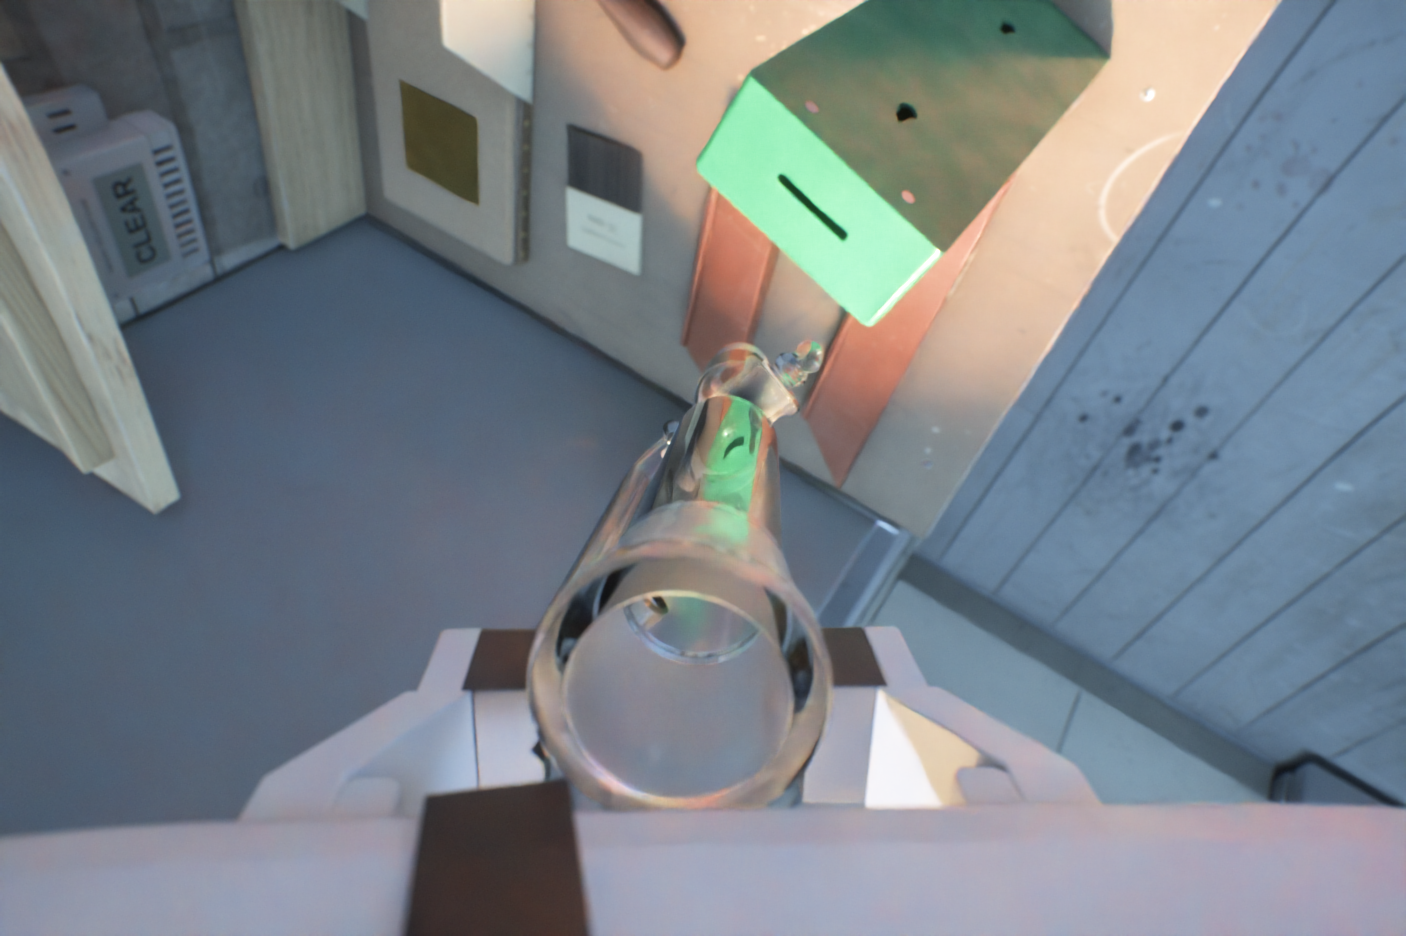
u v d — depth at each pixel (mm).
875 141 364
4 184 441
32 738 557
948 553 2040
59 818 534
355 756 97
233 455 711
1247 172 1316
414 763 104
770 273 702
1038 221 581
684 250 739
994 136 409
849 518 800
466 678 113
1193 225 1391
